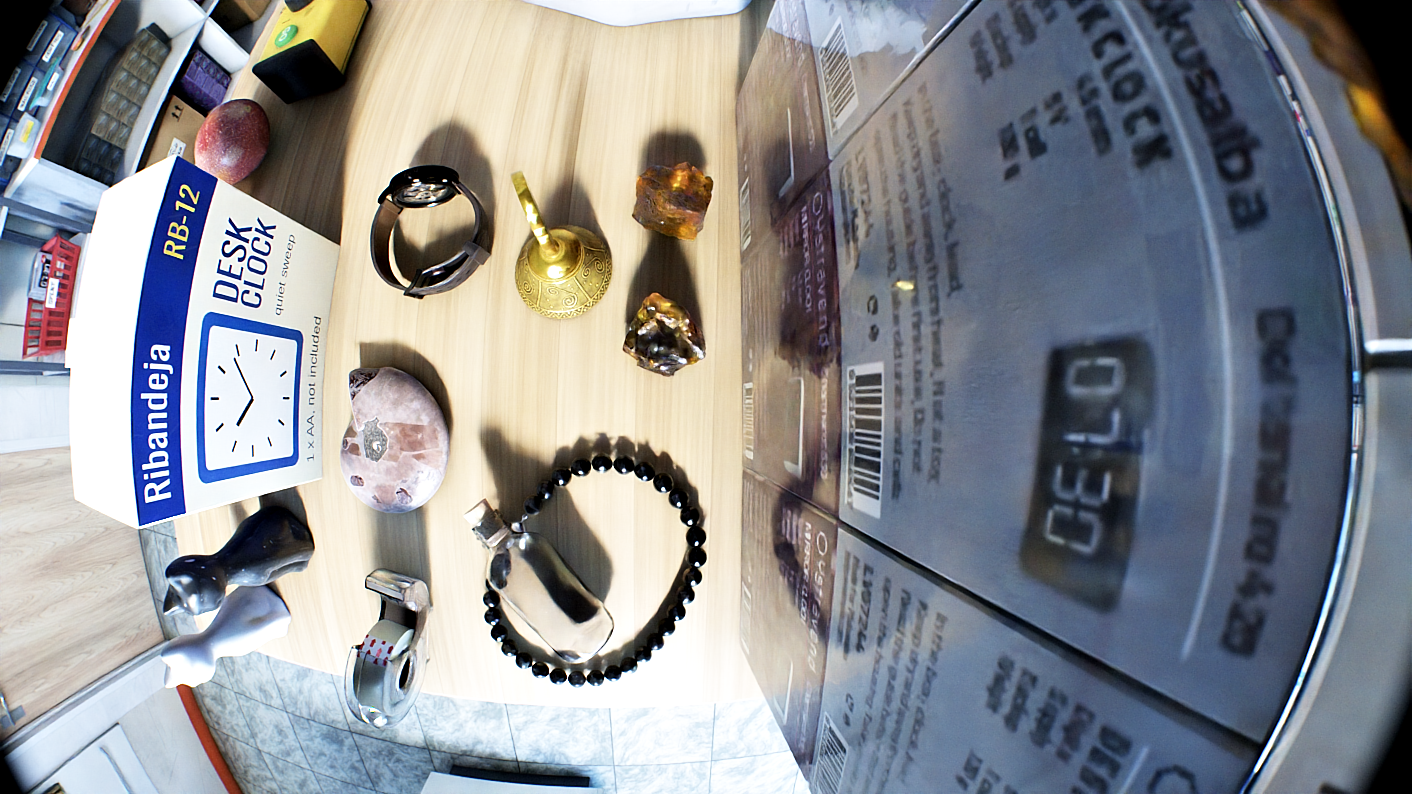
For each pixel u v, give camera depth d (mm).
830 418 138
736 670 262
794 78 145
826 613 138
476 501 234
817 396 148
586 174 235
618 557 248
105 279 66
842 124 114
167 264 85
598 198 237
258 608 189
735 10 238
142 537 847
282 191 200
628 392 245
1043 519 56
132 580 748
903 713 87
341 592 221
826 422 141
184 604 111
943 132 72
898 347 99
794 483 171
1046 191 50
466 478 233
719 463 254
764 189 197
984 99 58
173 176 74
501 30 218
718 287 250
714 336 251
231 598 176
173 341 96
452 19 211
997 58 51
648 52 235
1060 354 53
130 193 65
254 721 956
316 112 199
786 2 140
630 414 246
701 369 251
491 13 215
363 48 200
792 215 163
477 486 234
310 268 186
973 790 58
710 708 1223
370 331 220
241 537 165
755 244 217
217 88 684
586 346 240
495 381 233
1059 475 53
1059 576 51
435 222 223
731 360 253
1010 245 60
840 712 120
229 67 692
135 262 71
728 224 249
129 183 64
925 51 70
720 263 249
